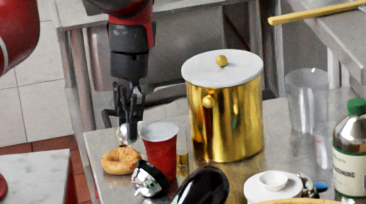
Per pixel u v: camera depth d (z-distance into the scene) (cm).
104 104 393.1
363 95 234.9
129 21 194.8
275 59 321.7
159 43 307.7
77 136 371.7
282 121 231.1
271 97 278.3
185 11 301.0
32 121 419.8
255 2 307.6
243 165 215.2
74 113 388.7
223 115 211.6
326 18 147.9
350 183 194.6
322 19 147.7
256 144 217.6
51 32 405.5
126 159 217.6
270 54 327.1
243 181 209.5
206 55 220.9
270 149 220.2
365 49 137.0
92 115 313.0
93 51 305.1
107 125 269.9
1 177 225.0
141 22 195.6
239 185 208.2
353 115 191.4
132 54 201.0
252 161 216.4
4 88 411.6
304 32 281.2
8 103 414.4
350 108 191.1
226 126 212.7
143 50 197.3
